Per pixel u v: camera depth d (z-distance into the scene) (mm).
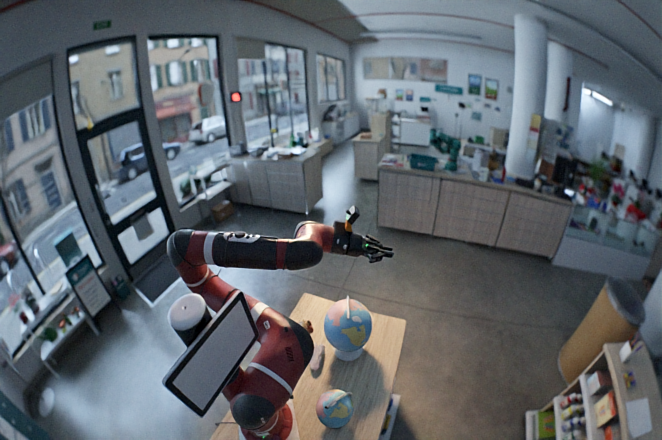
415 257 2903
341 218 3858
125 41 1881
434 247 3040
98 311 1833
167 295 2477
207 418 1334
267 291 2567
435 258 2847
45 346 1033
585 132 7007
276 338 563
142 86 2275
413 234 3340
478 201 2616
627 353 362
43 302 1121
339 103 9304
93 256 3207
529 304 1954
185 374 324
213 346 396
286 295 2508
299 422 678
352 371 850
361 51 9211
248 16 3736
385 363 865
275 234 3568
